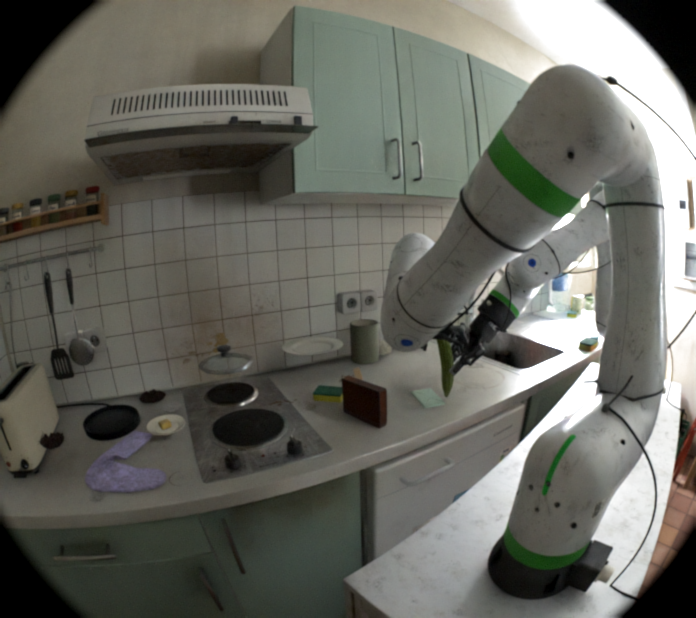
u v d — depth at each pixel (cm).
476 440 92.9
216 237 107.7
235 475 66.6
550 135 27.9
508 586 35.6
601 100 22.9
